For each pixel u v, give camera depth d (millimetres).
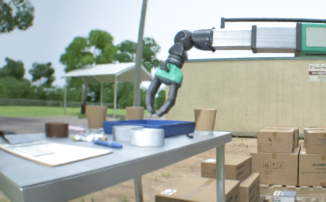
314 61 8661
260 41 840
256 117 8842
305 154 2960
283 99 8742
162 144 780
